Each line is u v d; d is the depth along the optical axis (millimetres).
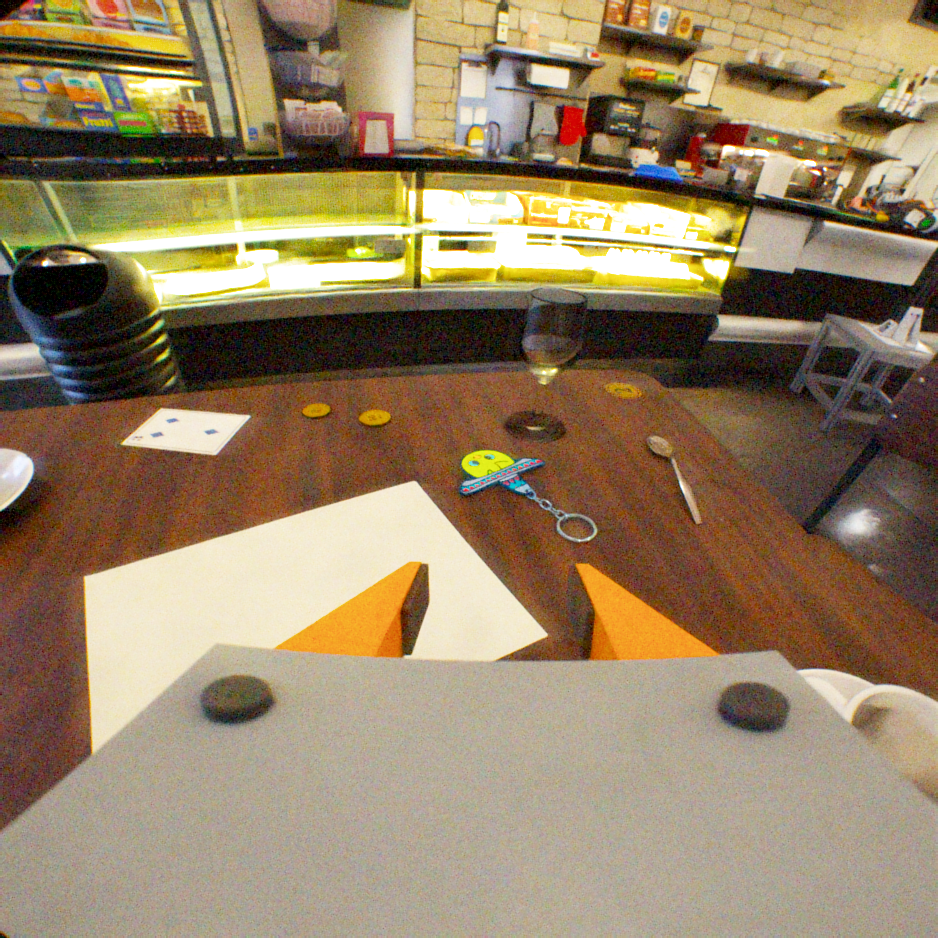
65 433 345
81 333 932
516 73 2460
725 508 333
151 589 238
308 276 1466
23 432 342
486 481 334
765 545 305
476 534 297
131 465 320
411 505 312
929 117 6300
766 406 1997
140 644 211
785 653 236
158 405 387
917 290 1522
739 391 2087
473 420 398
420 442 368
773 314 2008
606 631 96
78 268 1048
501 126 2690
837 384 2049
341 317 1579
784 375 2310
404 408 405
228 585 248
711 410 1911
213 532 278
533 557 285
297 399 407
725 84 2952
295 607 242
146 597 234
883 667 228
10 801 152
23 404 1553
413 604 114
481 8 2197
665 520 318
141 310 1017
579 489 338
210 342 1511
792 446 1749
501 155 2741
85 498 289
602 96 2599
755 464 1626
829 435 1853
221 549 267
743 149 3063
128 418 368
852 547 1313
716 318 1914
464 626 243
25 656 197
